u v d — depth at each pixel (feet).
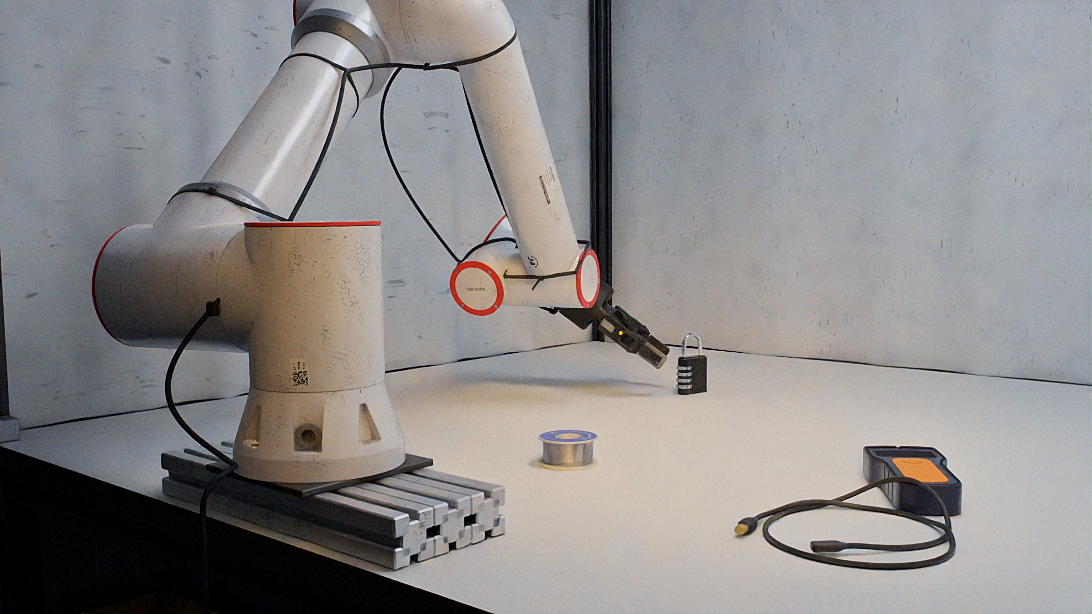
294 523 2.869
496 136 4.102
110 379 4.646
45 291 4.417
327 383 2.899
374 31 3.815
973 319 5.532
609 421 4.413
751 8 6.261
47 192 4.409
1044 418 4.396
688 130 6.662
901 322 5.812
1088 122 5.123
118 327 3.160
